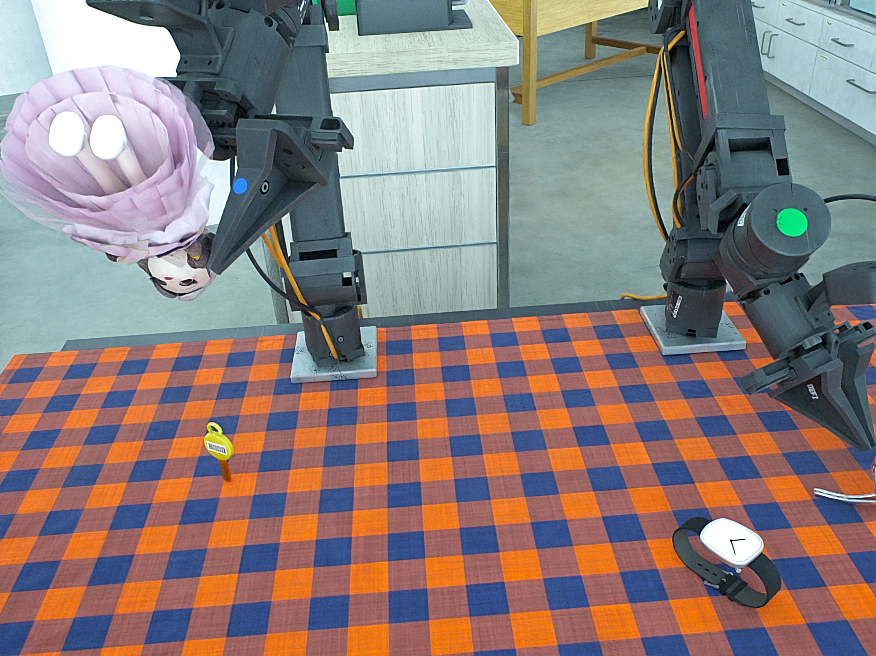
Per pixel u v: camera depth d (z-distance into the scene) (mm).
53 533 687
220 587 628
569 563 632
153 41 2740
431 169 1468
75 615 612
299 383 860
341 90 1382
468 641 576
